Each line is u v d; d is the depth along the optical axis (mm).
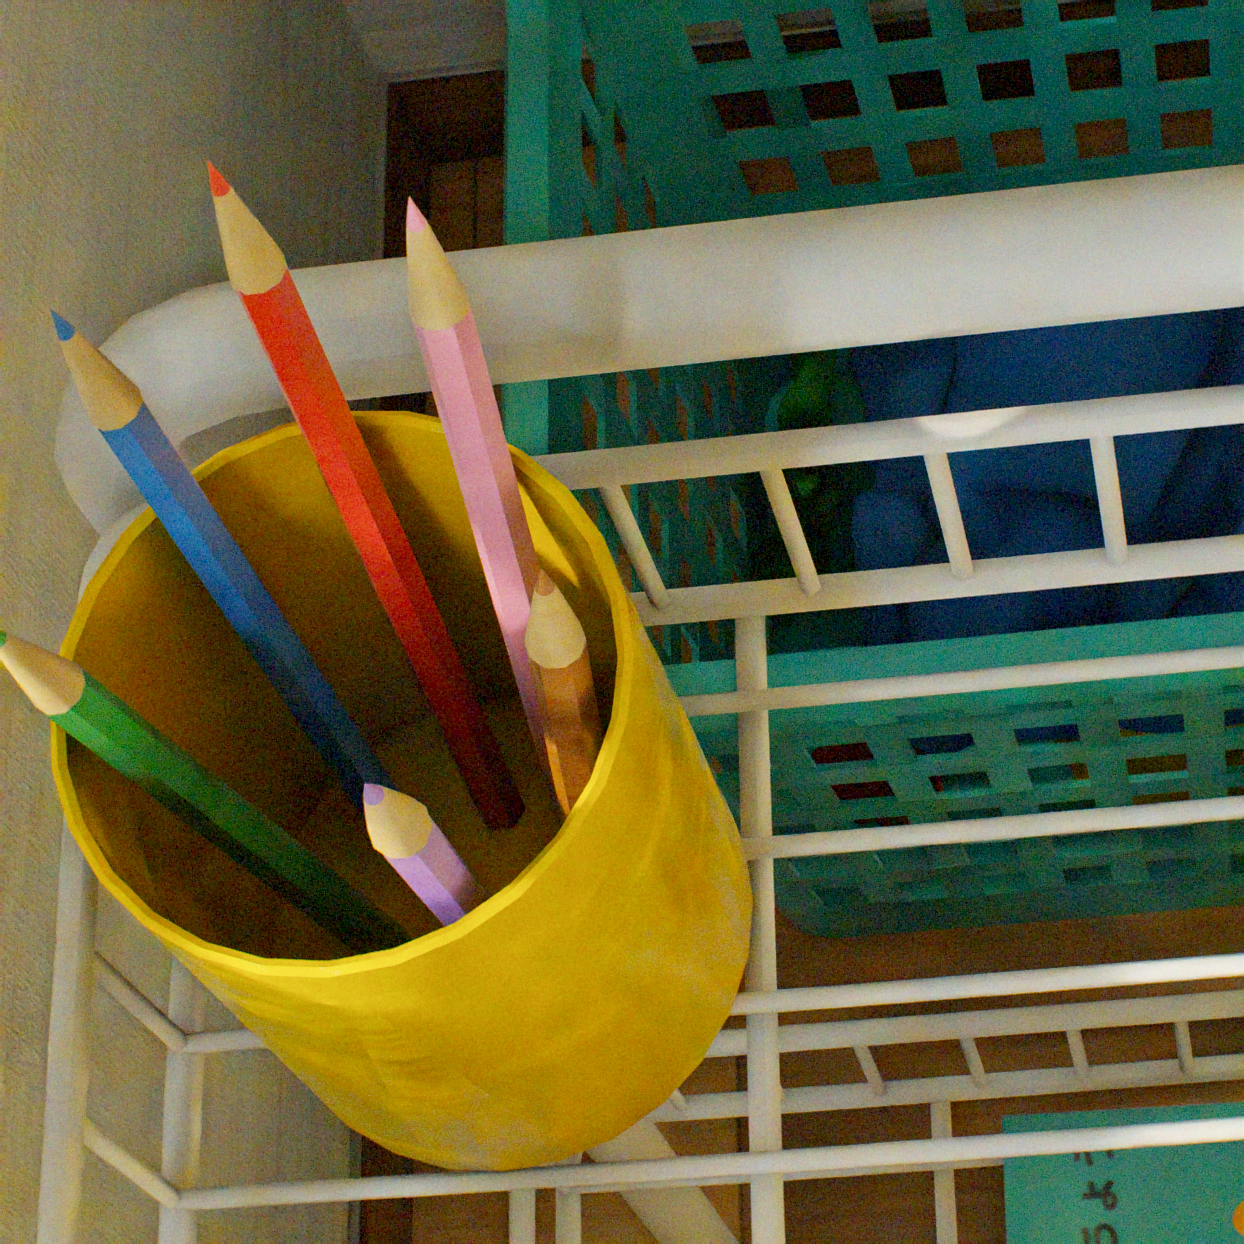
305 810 509
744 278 450
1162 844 1116
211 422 474
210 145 1095
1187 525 1153
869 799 1056
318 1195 489
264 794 494
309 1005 410
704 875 456
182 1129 498
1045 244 444
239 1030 504
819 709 922
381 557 443
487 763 489
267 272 394
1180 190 444
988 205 449
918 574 518
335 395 417
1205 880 1156
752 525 1257
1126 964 483
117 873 412
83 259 954
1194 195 443
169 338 466
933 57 1139
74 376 400
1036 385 1146
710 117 1169
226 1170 1003
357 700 501
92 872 466
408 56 1336
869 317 450
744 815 508
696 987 467
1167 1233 745
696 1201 912
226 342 462
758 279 450
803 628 1266
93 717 408
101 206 975
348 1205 1137
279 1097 1067
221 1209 994
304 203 1211
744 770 511
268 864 454
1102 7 1302
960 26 1125
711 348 456
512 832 504
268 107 1173
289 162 1195
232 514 443
